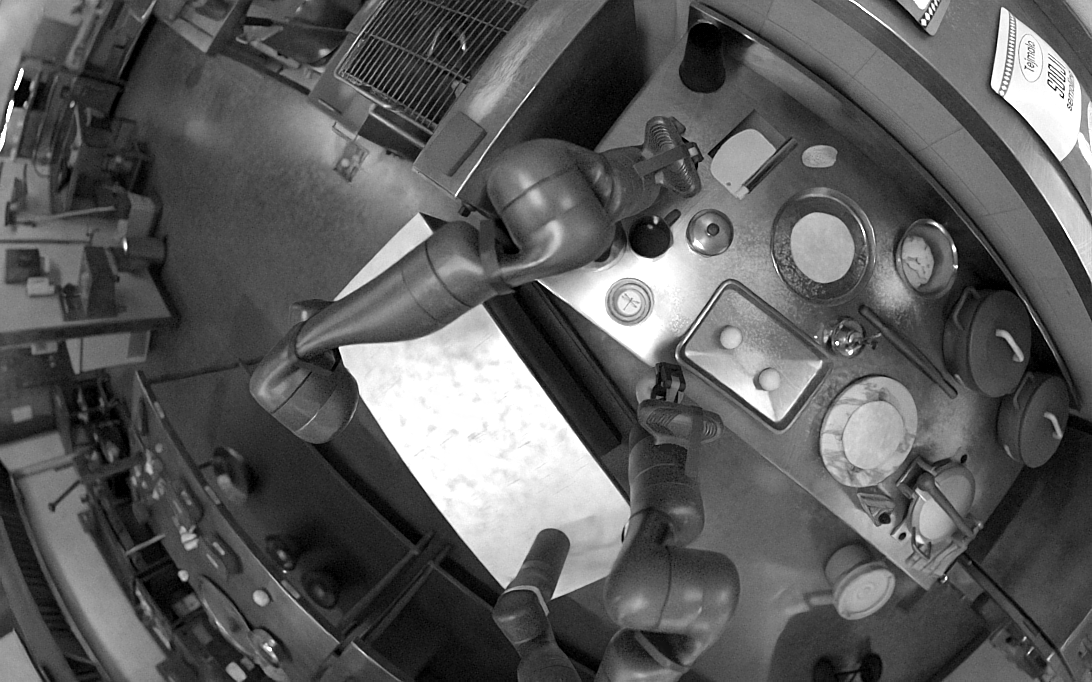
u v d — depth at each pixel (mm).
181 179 2333
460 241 292
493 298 1522
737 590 244
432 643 1819
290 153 2009
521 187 270
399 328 313
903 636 1424
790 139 691
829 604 1538
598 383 1564
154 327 2184
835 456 704
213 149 2205
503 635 1703
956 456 652
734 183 743
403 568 1792
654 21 822
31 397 1926
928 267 650
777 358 757
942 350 662
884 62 450
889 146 583
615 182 335
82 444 2573
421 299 300
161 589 2363
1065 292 393
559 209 271
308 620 1116
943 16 179
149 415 1276
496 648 1723
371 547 1826
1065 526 383
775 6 524
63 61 1722
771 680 1628
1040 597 343
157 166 2451
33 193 1482
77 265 1709
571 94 723
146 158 2368
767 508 1592
